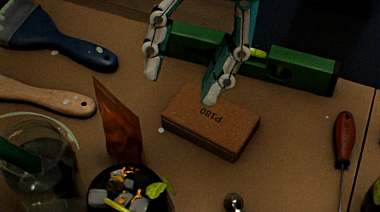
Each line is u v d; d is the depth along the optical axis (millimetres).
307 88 803
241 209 697
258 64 788
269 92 803
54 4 835
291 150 763
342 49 1499
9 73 770
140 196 595
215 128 734
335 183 747
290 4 1553
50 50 795
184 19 1823
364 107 809
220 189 725
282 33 1501
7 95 739
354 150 774
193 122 735
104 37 816
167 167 731
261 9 1532
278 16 1527
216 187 725
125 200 592
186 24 777
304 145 769
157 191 581
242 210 698
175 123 734
